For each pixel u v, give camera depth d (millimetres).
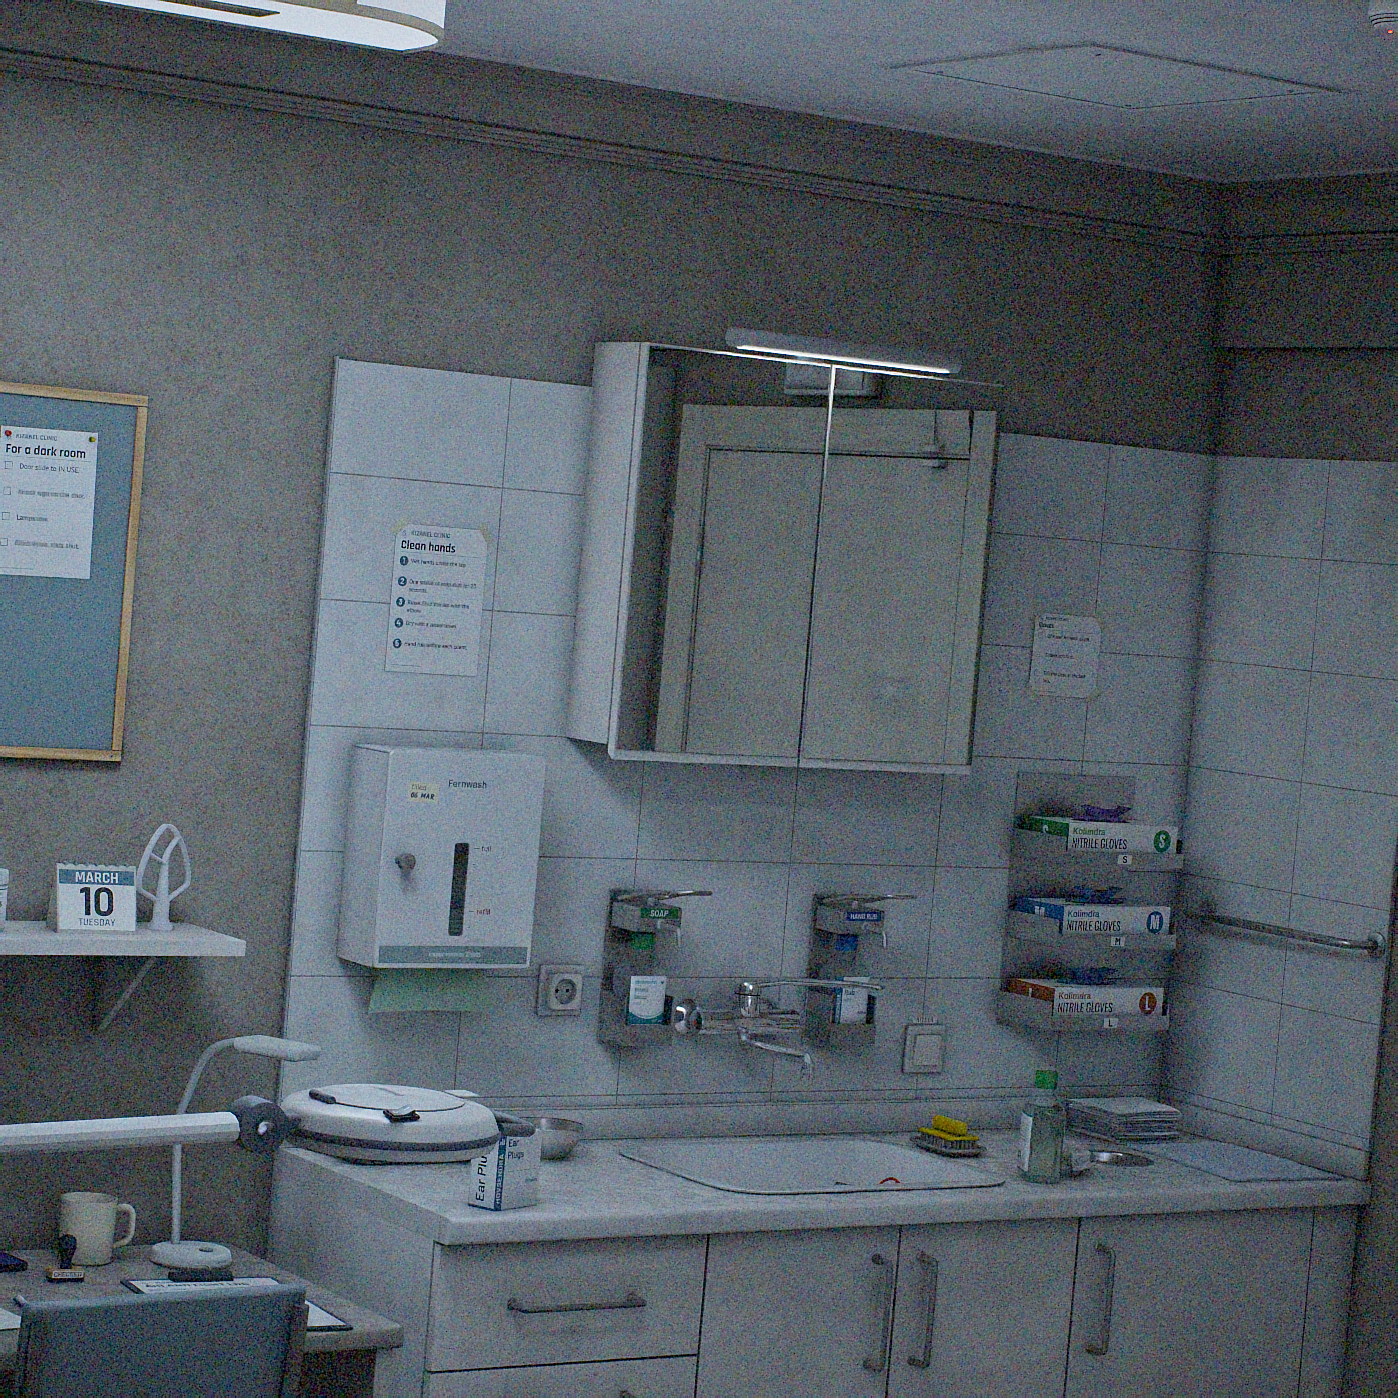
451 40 5197
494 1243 5000
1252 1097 6132
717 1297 5217
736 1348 5243
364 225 5344
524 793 5423
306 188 5286
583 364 5572
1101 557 6164
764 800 5816
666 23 4852
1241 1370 5801
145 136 5139
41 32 5011
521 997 5592
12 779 5106
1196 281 6244
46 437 5080
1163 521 6235
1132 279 6165
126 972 5117
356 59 5241
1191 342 6249
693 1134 5785
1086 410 6132
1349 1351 5922
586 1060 5668
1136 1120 6084
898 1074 6012
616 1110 5699
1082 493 6130
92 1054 5208
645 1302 5100
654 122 5566
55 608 5109
